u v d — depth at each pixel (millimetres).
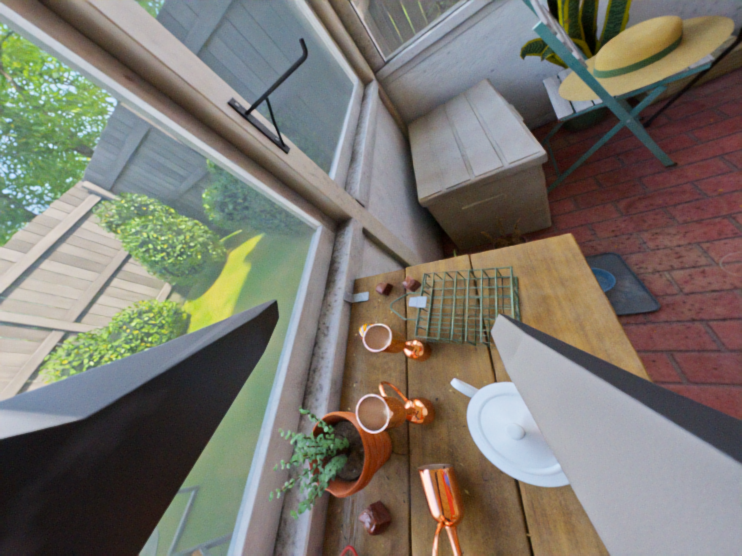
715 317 735
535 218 1100
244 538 326
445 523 257
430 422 339
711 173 917
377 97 1297
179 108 431
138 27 361
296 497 368
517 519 254
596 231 1035
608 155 1173
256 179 525
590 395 51
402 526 303
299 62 392
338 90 1107
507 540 250
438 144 1154
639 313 833
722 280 766
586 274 329
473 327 377
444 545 274
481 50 1201
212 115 446
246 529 331
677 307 790
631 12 1048
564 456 57
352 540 325
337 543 333
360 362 461
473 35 1153
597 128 1279
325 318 536
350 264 603
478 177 908
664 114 1126
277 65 783
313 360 492
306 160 595
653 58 777
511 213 1078
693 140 1005
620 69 820
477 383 336
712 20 759
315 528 344
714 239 822
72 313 2704
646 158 1071
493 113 1041
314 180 597
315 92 930
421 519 296
